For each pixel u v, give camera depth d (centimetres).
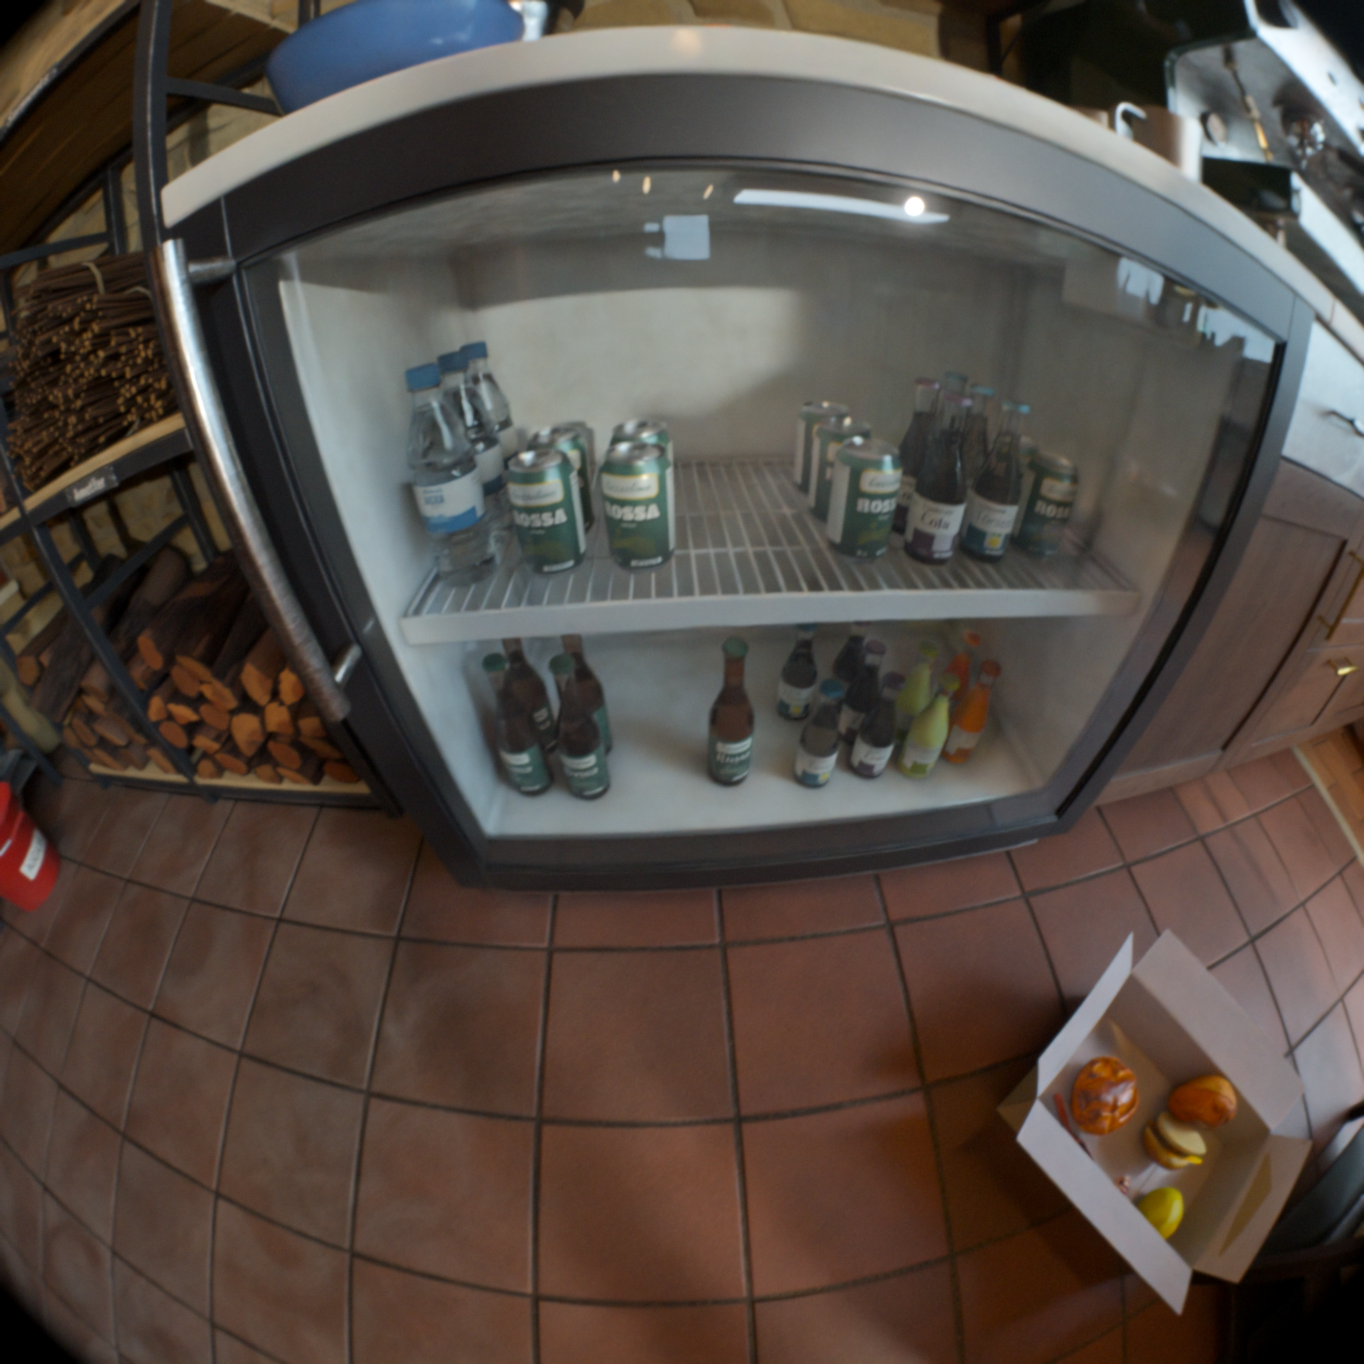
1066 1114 41.1
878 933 68.8
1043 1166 30.3
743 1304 31.3
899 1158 44.0
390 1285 29.4
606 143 18.1
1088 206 17.6
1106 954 58.9
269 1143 41.1
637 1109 52.2
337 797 82.8
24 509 39.0
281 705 69.7
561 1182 44.4
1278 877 57.2
